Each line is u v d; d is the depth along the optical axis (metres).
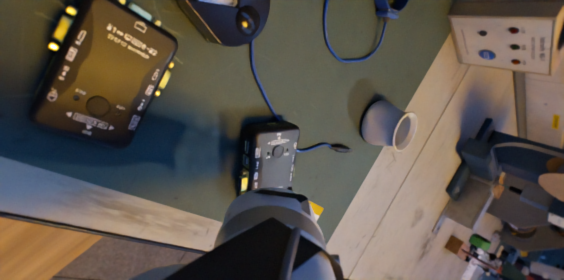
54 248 0.325
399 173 0.583
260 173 0.306
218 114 0.284
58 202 0.226
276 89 0.319
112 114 0.203
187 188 0.290
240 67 0.283
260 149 0.295
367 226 0.571
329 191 0.445
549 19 0.396
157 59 0.210
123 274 1.263
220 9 0.224
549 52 0.444
